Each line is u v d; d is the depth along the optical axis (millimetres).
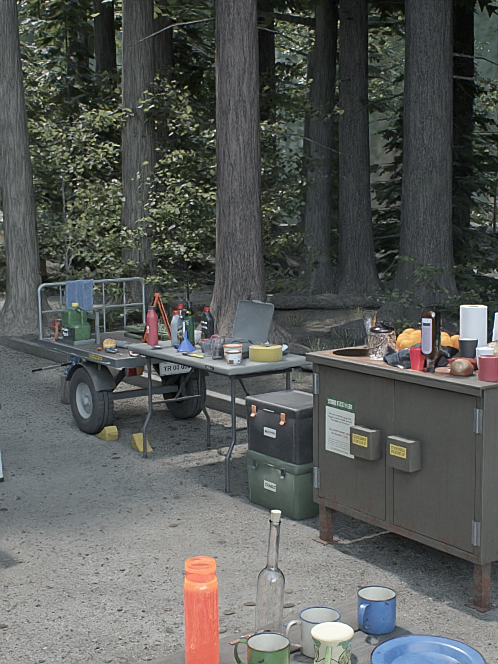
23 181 12853
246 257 10685
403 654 2110
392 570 4641
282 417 5360
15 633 4024
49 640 3956
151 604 4292
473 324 4705
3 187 12874
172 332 6516
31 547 5010
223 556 4850
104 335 8062
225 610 4210
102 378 7219
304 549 4931
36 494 5903
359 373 4659
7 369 10214
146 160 13465
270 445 5502
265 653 1983
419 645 2128
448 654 2102
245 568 4690
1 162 12837
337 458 4846
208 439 6959
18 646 3907
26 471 6401
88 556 4874
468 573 4592
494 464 4123
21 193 12845
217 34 10510
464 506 4190
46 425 7676
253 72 10518
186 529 5249
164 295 12673
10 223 12892
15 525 5350
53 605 4295
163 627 4061
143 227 13535
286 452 5392
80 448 6968
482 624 4049
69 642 3936
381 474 4596
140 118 13385
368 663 2098
